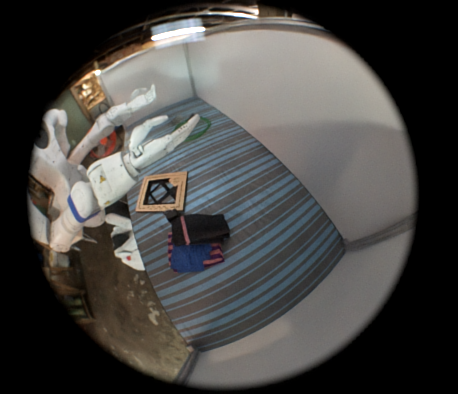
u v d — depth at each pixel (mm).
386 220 208
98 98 3254
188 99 1129
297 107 385
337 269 356
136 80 713
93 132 395
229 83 627
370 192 259
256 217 532
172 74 848
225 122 851
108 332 623
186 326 335
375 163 210
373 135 181
